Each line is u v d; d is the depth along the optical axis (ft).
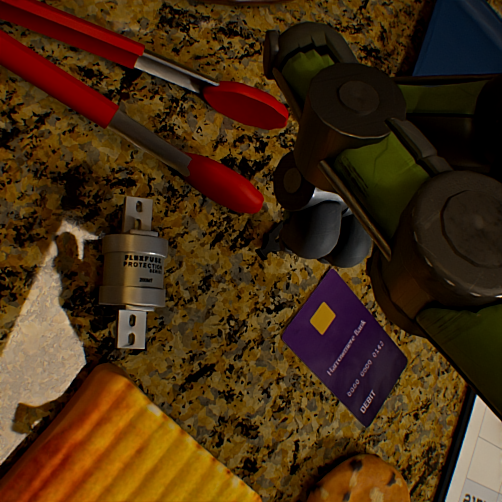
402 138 0.268
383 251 0.273
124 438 0.660
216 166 0.751
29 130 0.709
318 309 0.924
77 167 0.740
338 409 0.927
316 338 0.915
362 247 0.454
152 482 0.670
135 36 0.807
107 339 0.735
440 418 1.063
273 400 0.861
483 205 0.242
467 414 1.093
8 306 0.672
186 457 0.700
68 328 0.709
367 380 0.965
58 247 0.715
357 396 0.949
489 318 0.227
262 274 0.877
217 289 0.832
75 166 0.738
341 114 0.274
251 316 0.858
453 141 0.296
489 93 0.273
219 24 0.890
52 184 0.719
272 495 0.840
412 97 0.323
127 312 0.700
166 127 0.818
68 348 0.706
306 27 0.308
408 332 0.287
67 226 0.724
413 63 1.081
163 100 0.820
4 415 0.652
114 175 0.767
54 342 0.697
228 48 0.894
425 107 0.312
